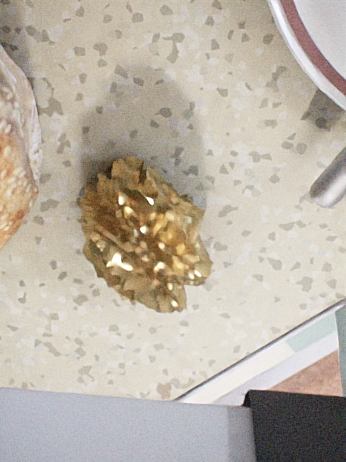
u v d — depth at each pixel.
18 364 0.396
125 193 0.335
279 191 0.357
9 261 0.376
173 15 0.332
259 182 0.356
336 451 0.070
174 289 0.347
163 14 0.332
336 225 0.361
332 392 1.501
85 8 0.332
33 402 0.073
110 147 0.354
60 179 0.360
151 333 0.386
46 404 0.073
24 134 0.335
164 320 0.383
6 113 0.321
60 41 0.338
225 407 0.074
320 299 0.375
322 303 0.376
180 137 0.350
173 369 0.393
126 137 0.351
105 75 0.342
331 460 0.069
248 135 0.348
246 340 0.385
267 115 0.345
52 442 0.069
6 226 0.338
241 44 0.334
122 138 0.352
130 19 0.333
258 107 0.344
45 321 0.387
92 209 0.344
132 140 0.352
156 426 0.072
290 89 0.340
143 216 0.335
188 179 0.357
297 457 0.069
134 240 0.333
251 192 0.358
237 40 0.334
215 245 0.368
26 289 0.381
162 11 0.331
